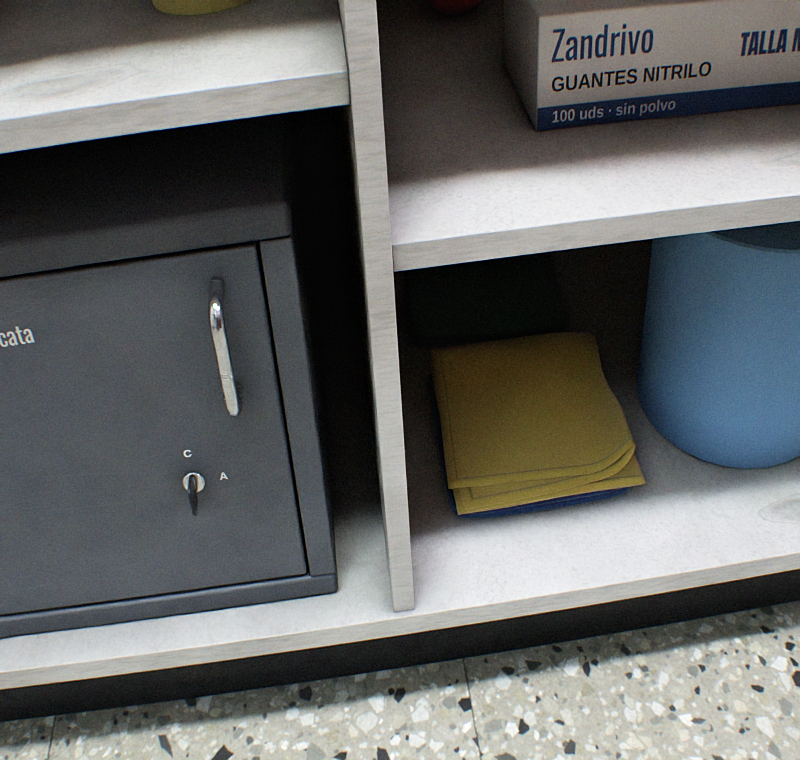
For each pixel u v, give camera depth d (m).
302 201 0.828
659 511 0.806
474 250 0.576
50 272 0.576
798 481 0.819
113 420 0.642
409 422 0.911
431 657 0.851
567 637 0.859
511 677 0.840
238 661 0.823
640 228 0.581
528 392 0.885
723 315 0.758
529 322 0.996
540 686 0.831
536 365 0.898
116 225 0.563
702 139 0.641
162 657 0.739
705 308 0.766
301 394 0.647
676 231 0.585
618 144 0.642
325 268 1.119
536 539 0.794
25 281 0.574
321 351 0.959
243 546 0.724
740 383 0.783
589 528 0.798
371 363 0.651
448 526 0.811
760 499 0.807
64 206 0.585
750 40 0.641
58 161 0.633
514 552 0.785
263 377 0.637
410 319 1.021
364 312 0.716
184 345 0.615
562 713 0.810
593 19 0.621
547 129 0.662
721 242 0.728
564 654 0.853
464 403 0.890
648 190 0.594
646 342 0.868
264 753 0.801
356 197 0.609
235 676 0.834
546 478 0.816
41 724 0.833
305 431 0.666
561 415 0.866
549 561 0.775
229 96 0.504
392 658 0.845
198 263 0.582
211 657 0.746
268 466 0.682
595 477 0.812
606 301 1.033
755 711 0.795
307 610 0.756
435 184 0.617
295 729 0.816
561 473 0.816
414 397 0.938
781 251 0.708
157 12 0.599
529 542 0.792
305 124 1.081
